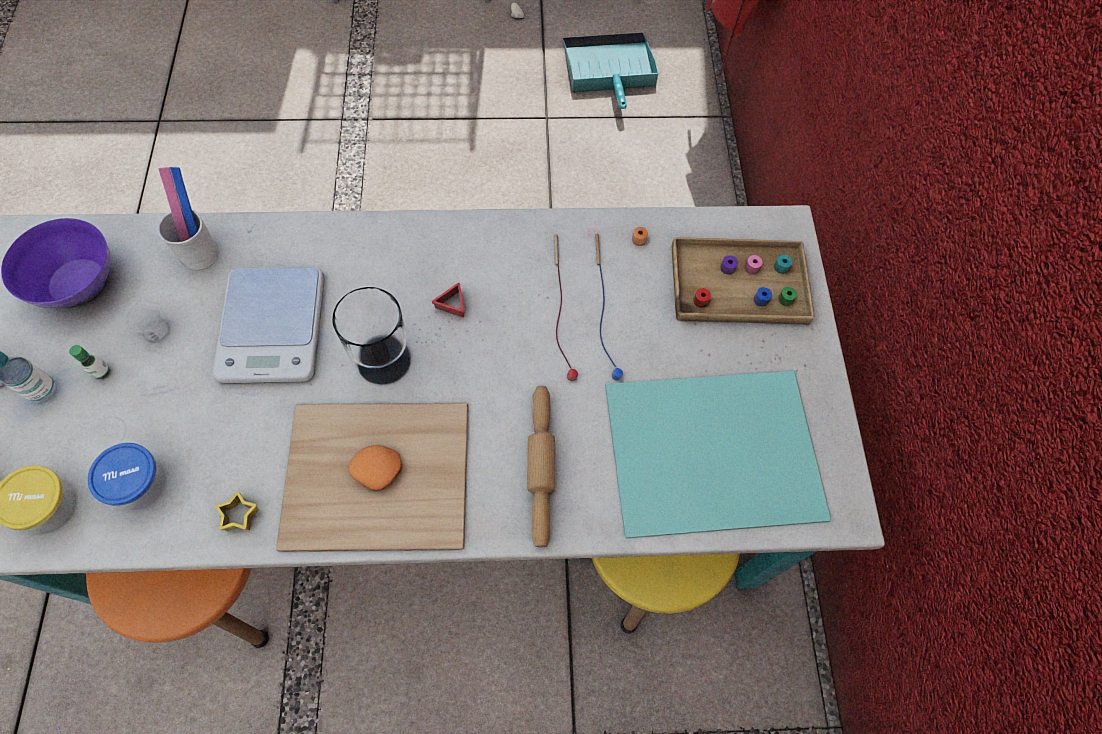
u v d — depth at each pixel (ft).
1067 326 2.827
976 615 3.430
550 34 7.492
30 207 6.464
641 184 6.735
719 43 7.462
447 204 6.591
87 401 3.776
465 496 3.622
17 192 6.526
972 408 3.429
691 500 3.632
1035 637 3.039
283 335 3.881
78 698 4.875
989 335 3.295
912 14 3.872
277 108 6.998
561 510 3.606
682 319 4.037
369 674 4.979
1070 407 2.820
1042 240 2.952
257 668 4.977
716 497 3.642
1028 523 3.067
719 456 3.730
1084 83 2.719
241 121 6.919
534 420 3.705
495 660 5.035
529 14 7.599
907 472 4.014
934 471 3.753
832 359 3.983
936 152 3.678
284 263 4.145
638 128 7.007
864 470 3.729
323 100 7.053
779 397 3.872
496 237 4.253
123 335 3.935
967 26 3.408
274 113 6.972
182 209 3.941
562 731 4.866
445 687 4.958
